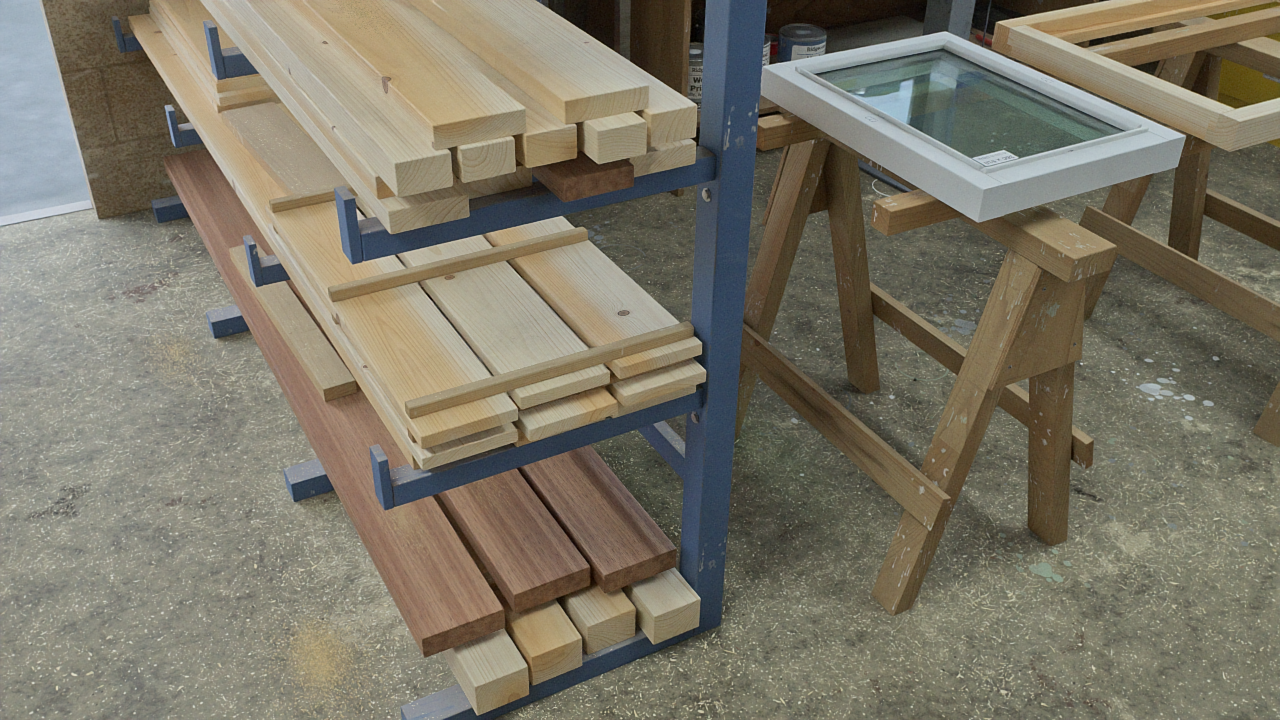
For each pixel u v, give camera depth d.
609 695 2.095
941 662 2.168
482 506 2.223
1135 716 2.073
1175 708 2.088
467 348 1.827
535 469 2.315
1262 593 2.326
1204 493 2.575
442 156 1.424
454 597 2.027
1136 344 3.065
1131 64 2.592
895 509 2.518
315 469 2.522
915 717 2.064
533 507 2.222
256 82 2.759
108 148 3.476
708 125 1.694
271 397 2.821
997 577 2.353
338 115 1.567
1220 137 2.122
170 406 2.786
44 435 2.688
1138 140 2.005
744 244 1.791
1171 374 2.953
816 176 2.436
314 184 2.379
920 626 2.241
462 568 2.086
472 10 1.769
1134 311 3.201
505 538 2.151
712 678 2.130
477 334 1.860
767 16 4.311
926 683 2.127
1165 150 2.017
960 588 2.326
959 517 2.499
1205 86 2.925
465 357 1.806
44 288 3.223
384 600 2.278
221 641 2.187
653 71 3.667
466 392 1.698
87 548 2.385
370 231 1.489
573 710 2.067
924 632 2.229
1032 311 1.978
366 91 1.582
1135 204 3.015
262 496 2.524
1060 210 3.697
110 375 2.887
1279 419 2.707
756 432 2.733
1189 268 2.842
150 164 3.557
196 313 3.127
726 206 1.736
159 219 3.539
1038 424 2.256
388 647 2.180
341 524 2.455
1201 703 2.098
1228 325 3.148
